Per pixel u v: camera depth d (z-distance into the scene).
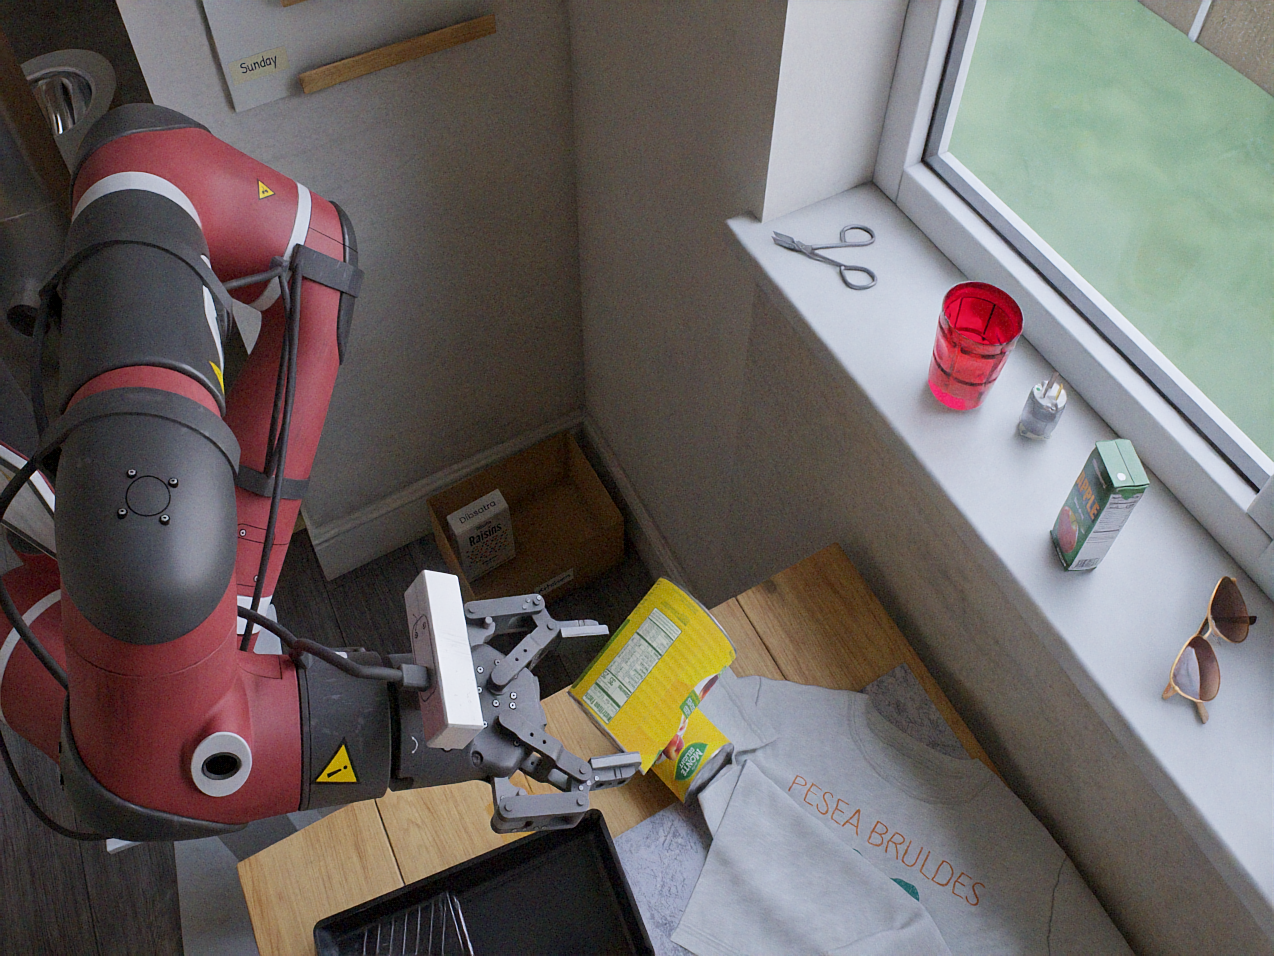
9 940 1.621
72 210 0.641
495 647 1.951
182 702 0.465
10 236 2.093
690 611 0.656
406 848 0.983
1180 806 0.773
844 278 1.099
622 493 2.031
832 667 1.100
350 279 0.805
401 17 1.322
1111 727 0.822
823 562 1.179
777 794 0.994
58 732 0.794
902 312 1.075
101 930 1.634
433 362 1.804
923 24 1.024
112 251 0.553
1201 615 0.859
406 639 1.960
